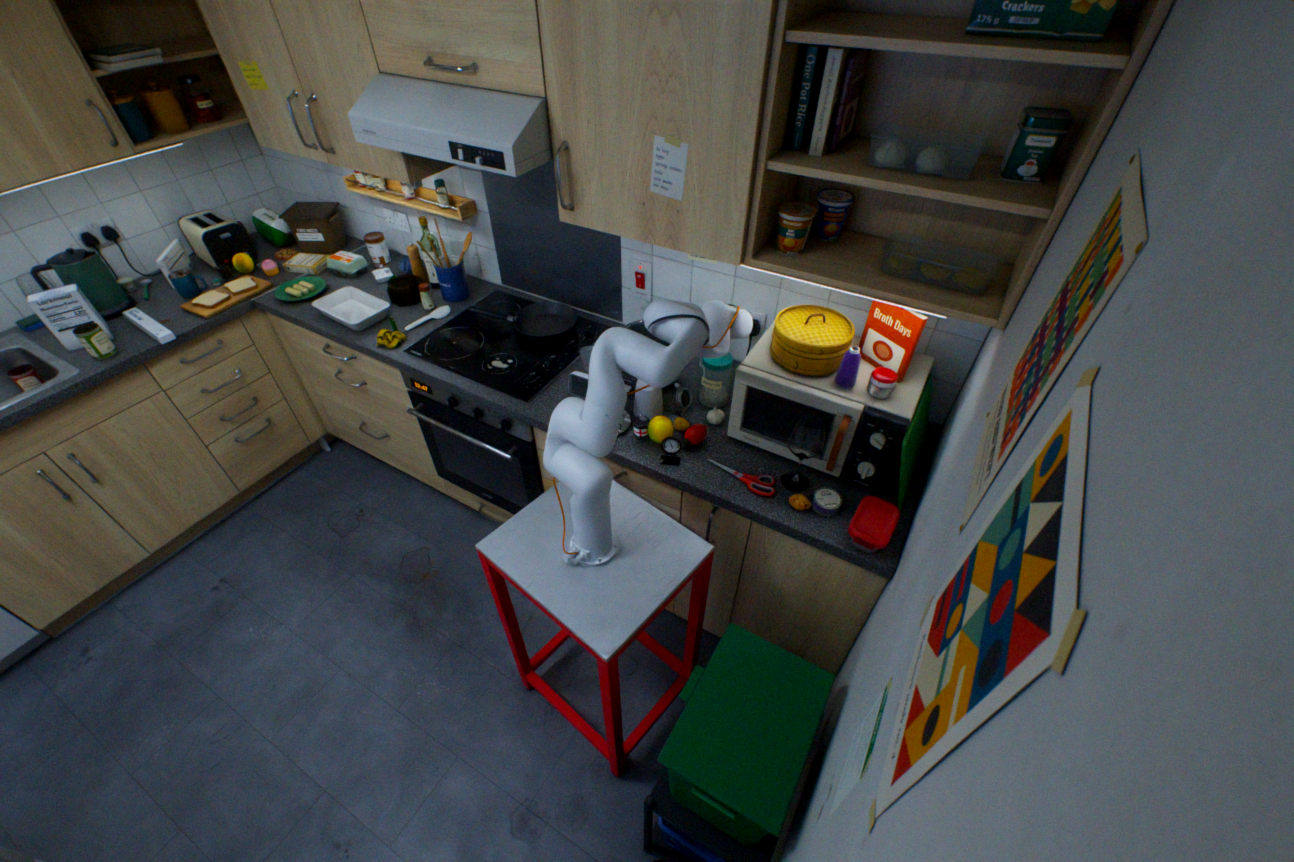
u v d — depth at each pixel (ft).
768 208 4.558
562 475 4.203
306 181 8.820
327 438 9.936
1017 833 0.990
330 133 6.262
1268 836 0.523
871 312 4.833
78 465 6.821
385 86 5.239
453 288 7.445
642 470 5.459
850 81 3.936
